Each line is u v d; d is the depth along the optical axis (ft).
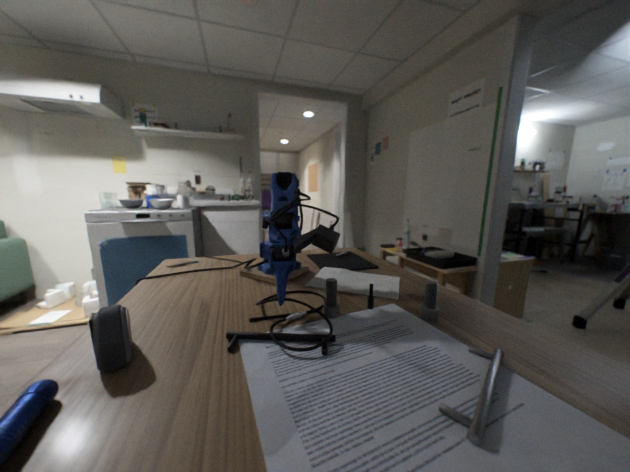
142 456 0.631
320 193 16.187
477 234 5.377
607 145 12.149
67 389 0.848
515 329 1.246
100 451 0.643
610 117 11.674
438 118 6.243
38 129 6.641
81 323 5.896
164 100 7.395
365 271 2.198
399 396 0.823
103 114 6.704
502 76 4.686
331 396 0.822
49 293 6.369
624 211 10.631
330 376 0.913
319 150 15.968
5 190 6.647
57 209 7.059
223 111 7.930
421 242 7.034
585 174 12.963
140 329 1.230
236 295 1.655
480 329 1.244
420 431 0.701
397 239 7.427
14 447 0.619
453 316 1.378
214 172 8.157
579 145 13.133
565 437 0.685
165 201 5.336
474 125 5.322
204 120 7.808
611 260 10.603
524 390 0.851
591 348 5.005
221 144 8.077
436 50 5.847
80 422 0.725
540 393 0.839
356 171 9.727
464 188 5.628
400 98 7.606
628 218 11.612
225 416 0.747
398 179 7.889
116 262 5.049
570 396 0.828
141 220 5.050
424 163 6.776
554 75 7.676
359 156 9.656
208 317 1.354
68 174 6.999
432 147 6.476
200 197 6.400
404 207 7.672
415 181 7.148
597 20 5.283
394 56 6.675
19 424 0.648
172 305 1.500
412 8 4.970
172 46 6.272
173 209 5.323
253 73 7.621
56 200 7.017
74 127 6.863
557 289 8.206
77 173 7.058
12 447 0.614
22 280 6.611
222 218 6.538
